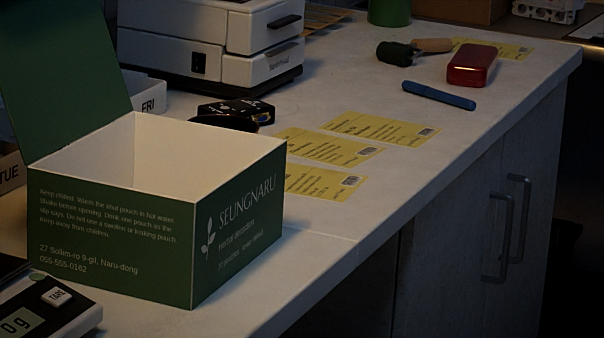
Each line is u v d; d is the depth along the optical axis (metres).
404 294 1.900
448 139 2.006
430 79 2.300
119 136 1.635
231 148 1.625
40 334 1.272
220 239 1.463
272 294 1.472
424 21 2.682
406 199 1.769
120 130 1.635
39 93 1.511
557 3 3.012
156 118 1.654
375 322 1.922
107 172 1.620
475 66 2.264
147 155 1.668
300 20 2.221
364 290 1.920
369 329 1.928
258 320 1.410
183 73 2.138
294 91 2.191
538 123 2.428
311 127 2.024
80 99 1.575
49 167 1.498
